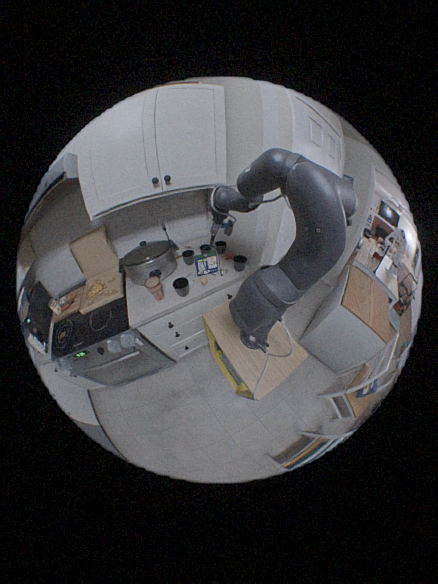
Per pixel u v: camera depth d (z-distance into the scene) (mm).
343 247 136
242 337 547
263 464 346
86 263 709
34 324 249
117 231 769
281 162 171
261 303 217
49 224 377
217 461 448
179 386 1040
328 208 110
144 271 670
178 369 1164
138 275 677
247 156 487
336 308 801
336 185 106
